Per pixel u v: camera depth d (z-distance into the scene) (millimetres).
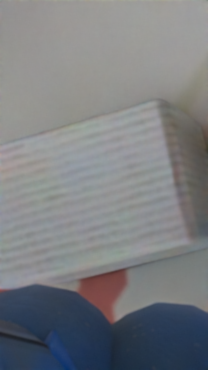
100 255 131
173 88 159
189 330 82
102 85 162
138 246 129
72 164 134
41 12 168
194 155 141
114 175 132
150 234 129
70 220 133
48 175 135
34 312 80
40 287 85
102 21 164
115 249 130
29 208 135
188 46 159
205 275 152
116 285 156
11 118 167
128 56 162
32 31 168
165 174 129
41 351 73
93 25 165
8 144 138
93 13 165
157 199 129
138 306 155
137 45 162
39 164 135
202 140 152
